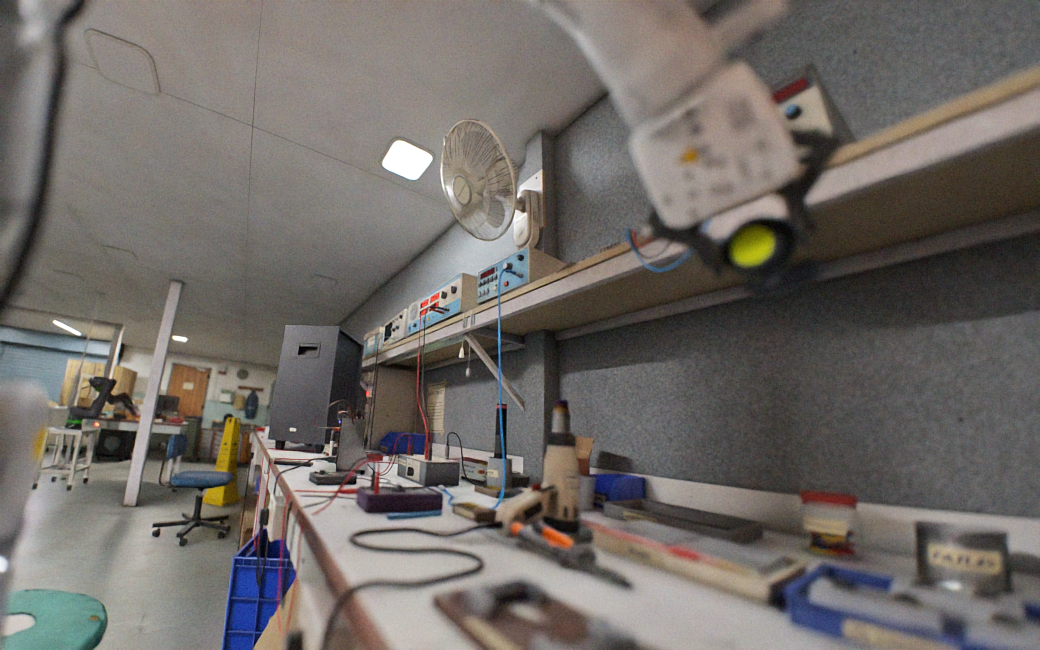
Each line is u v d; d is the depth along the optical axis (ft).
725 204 0.929
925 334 1.714
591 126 4.214
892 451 1.767
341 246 8.429
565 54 3.667
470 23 3.445
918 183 1.367
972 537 1.162
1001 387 1.438
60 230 8.327
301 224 7.562
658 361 3.089
